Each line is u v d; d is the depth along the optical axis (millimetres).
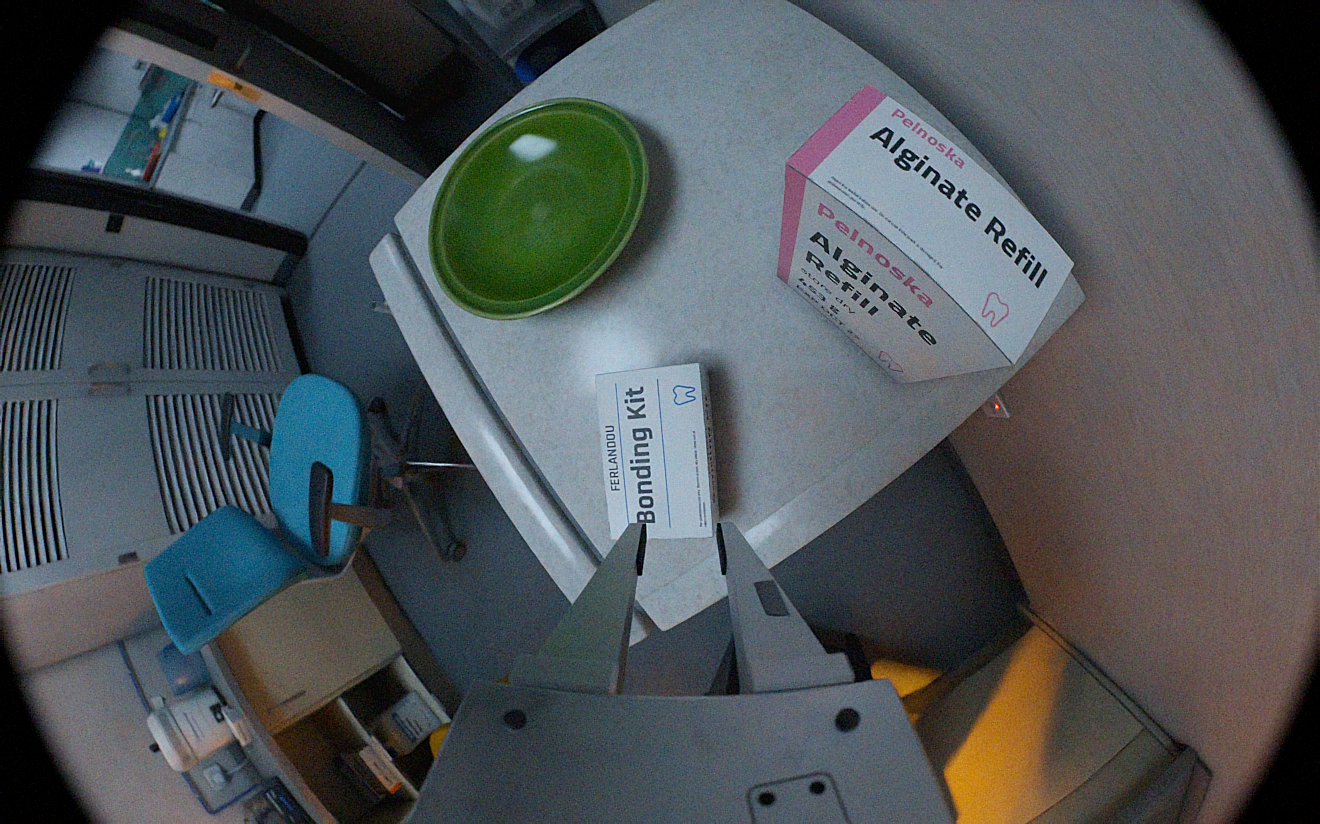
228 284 1210
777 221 315
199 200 942
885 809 56
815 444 321
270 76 469
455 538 1411
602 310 351
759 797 65
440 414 1391
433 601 1466
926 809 53
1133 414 275
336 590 1244
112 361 546
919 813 53
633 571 165
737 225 322
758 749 77
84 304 407
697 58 315
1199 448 178
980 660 987
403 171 978
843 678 101
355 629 1215
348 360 1502
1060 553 604
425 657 1466
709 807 64
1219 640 146
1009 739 611
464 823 55
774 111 305
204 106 1154
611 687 104
